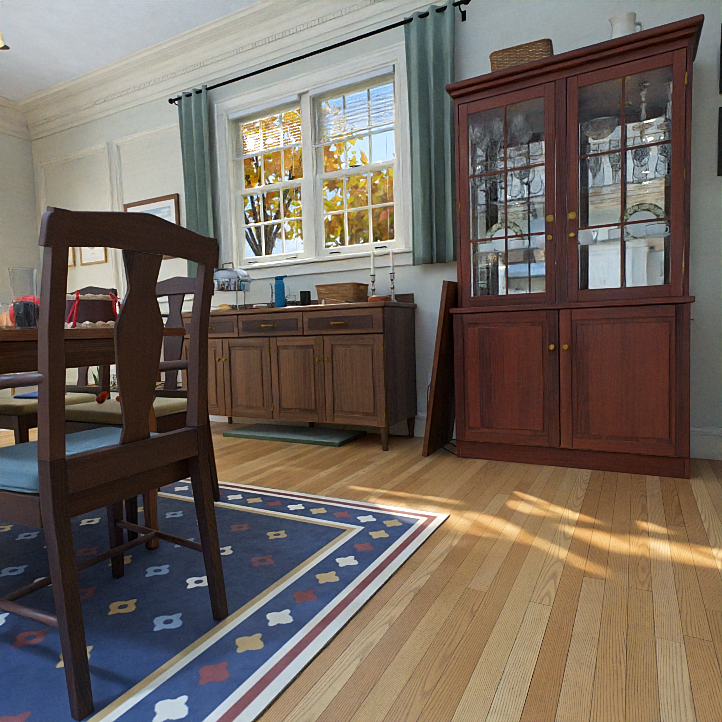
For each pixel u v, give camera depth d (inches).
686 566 61.09
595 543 67.92
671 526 72.89
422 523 75.89
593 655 45.32
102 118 189.05
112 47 160.40
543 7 116.85
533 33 118.16
